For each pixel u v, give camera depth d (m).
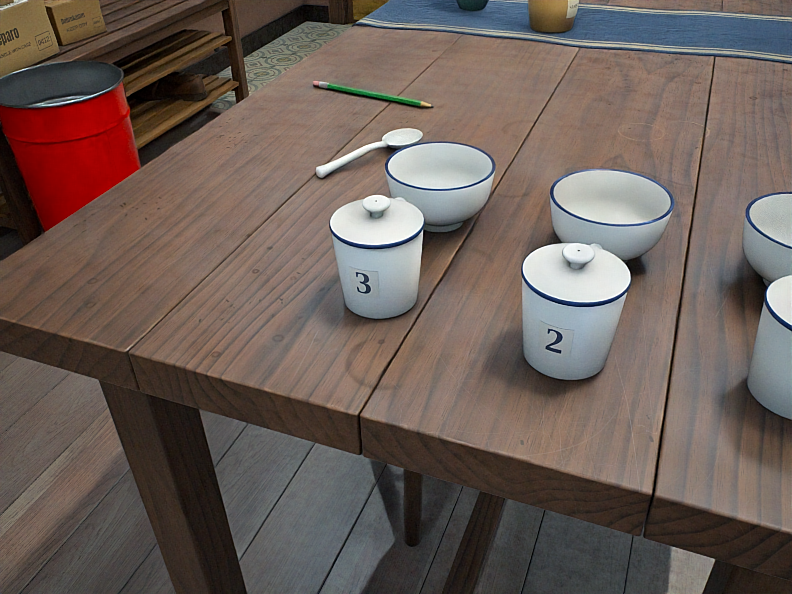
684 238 0.619
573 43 1.049
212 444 1.434
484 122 0.830
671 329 0.520
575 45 1.042
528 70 0.966
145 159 2.504
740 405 0.458
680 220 0.643
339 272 0.534
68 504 1.324
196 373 0.499
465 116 0.845
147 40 2.253
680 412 0.454
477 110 0.859
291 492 1.333
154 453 0.720
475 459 0.442
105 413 1.511
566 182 0.601
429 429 0.448
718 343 0.507
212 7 2.519
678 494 0.404
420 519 1.211
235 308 0.554
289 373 0.493
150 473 0.745
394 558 1.217
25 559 1.233
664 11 1.170
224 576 0.877
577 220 0.545
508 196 0.686
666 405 0.463
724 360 0.492
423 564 1.206
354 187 0.709
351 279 0.520
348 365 0.498
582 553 1.216
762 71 0.941
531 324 0.468
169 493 0.754
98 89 1.912
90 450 1.429
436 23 1.149
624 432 0.442
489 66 0.983
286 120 0.849
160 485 0.752
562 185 0.598
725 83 0.910
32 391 1.571
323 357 0.505
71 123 1.678
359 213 0.520
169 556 0.838
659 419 0.450
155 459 0.726
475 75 0.956
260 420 0.502
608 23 1.127
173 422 0.711
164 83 2.599
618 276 0.452
